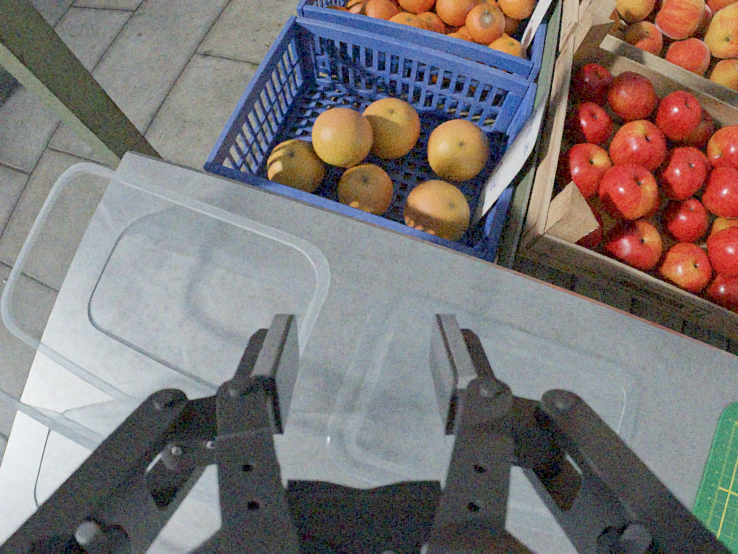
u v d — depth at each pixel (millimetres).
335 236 280
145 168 299
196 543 236
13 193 1256
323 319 267
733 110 421
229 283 275
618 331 258
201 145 1254
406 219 622
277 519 64
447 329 129
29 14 238
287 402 125
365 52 627
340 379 258
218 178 294
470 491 68
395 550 64
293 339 138
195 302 273
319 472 246
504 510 64
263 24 1367
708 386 245
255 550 56
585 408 92
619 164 374
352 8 716
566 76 430
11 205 1245
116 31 1409
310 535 67
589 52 446
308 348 264
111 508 71
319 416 254
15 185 1263
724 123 445
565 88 425
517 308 264
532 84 553
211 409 102
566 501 88
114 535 69
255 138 641
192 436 96
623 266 375
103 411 258
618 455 77
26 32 241
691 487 229
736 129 373
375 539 66
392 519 70
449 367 113
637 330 257
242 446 79
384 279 272
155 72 1339
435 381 135
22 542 57
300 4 603
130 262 281
